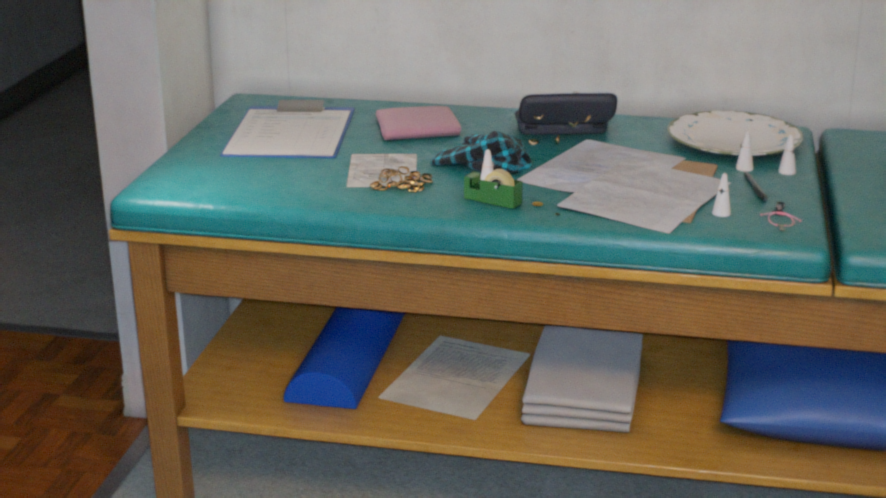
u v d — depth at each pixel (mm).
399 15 2943
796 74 2828
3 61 5176
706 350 2892
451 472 2939
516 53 2927
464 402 2694
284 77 3053
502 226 2336
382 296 2456
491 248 2344
